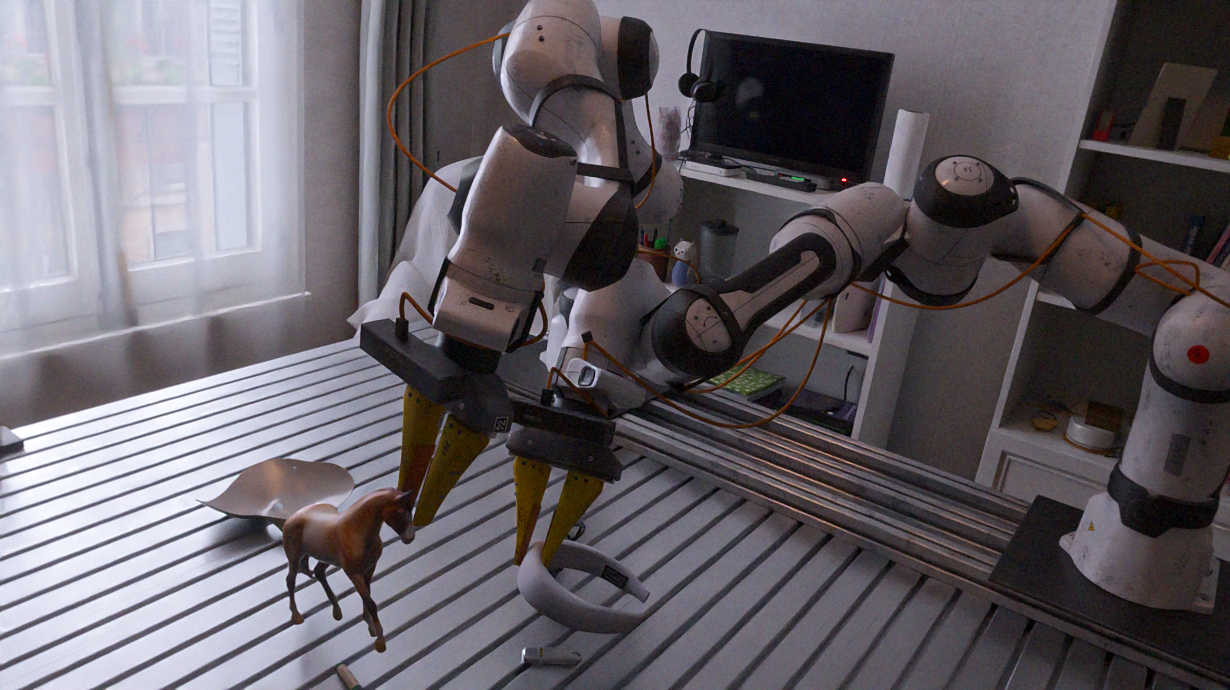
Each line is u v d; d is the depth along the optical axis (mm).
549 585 937
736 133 2330
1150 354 1016
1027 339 1955
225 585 1004
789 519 1281
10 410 2121
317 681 890
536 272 789
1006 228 1110
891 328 2165
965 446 2380
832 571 1168
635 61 1129
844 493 1342
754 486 1308
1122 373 2098
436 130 2849
